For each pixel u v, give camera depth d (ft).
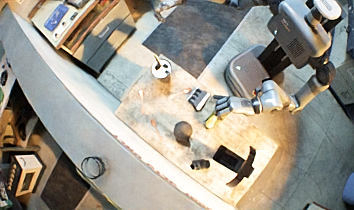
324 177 4.746
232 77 4.730
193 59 5.652
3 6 2.337
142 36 5.887
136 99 3.064
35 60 1.907
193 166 2.803
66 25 3.393
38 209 5.321
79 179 5.397
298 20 1.923
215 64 5.591
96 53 4.852
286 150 5.071
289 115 5.210
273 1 2.141
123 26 5.077
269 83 2.156
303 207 4.677
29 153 5.668
